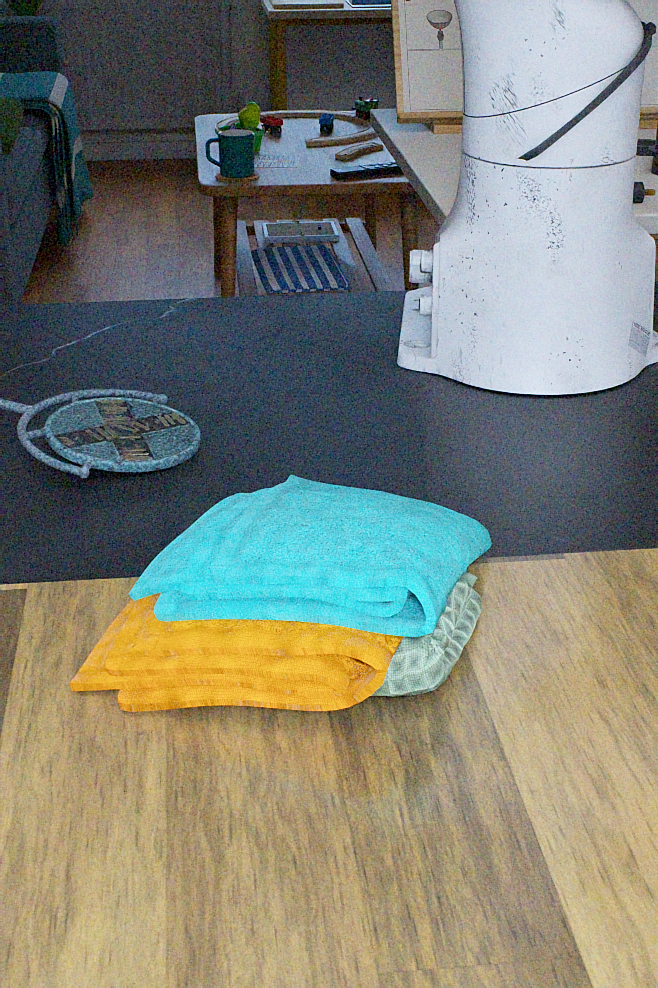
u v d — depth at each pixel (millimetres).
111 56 5205
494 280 864
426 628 534
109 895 457
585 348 868
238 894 457
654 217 1546
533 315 860
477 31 816
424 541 567
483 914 448
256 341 970
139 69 5235
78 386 892
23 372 916
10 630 611
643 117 1996
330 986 420
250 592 551
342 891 458
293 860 472
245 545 569
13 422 837
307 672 533
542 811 496
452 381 897
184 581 565
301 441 809
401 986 420
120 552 683
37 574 663
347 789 508
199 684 550
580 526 707
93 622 617
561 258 847
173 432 803
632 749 529
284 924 445
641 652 592
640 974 424
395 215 4615
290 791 507
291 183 3055
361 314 1024
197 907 452
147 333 987
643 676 575
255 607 553
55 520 716
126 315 1025
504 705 556
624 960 430
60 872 468
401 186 3069
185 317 1020
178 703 547
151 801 502
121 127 5319
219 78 5278
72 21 5138
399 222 4530
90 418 807
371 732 540
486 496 740
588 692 565
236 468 774
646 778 513
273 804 500
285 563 553
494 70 816
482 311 874
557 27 790
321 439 811
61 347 960
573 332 863
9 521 715
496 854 475
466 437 813
